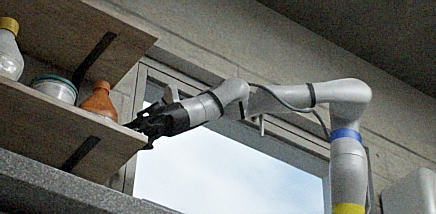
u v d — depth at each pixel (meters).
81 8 1.715
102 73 1.890
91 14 1.729
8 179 0.891
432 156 2.723
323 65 2.604
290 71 2.467
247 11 2.498
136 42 1.799
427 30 2.660
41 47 1.819
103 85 1.798
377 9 2.585
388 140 2.604
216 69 2.243
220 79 2.248
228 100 1.780
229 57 2.311
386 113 2.688
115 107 1.921
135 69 2.102
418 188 2.252
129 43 1.803
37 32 1.779
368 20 2.627
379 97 2.716
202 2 2.375
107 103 1.766
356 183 1.745
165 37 2.180
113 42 1.801
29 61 1.830
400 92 2.824
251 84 1.846
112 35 1.778
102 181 1.714
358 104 1.874
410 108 2.807
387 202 2.343
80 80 1.847
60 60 1.855
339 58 2.691
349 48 2.740
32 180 0.906
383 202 2.363
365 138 2.526
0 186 0.903
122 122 1.908
